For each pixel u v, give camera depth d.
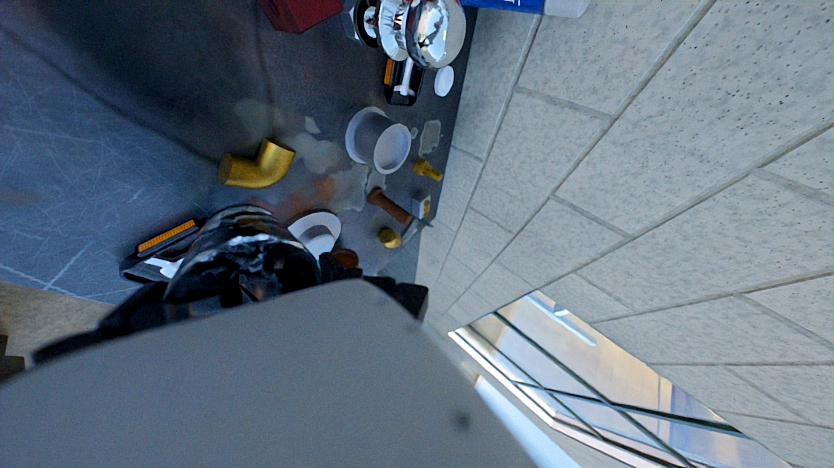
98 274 0.153
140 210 0.155
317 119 0.237
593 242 0.465
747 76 0.204
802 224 0.232
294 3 0.128
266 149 0.192
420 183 0.570
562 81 0.330
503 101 0.418
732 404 0.441
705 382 0.461
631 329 0.531
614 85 0.289
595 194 0.401
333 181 0.314
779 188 0.232
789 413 0.361
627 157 0.330
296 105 0.210
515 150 0.467
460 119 0.516
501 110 0.434
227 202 0.208
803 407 0.337
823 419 0.323
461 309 1.415
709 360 0.424
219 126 0.169
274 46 0.167
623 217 0.388
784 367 0.328
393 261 1.898
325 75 0.215
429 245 1.124
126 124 0.126
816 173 0.205
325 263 0.125
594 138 0.350
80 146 0.115
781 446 0.409
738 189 0.259
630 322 0.520
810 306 0.264
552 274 0.620
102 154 0.124
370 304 0.067
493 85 0.412
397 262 1.820
